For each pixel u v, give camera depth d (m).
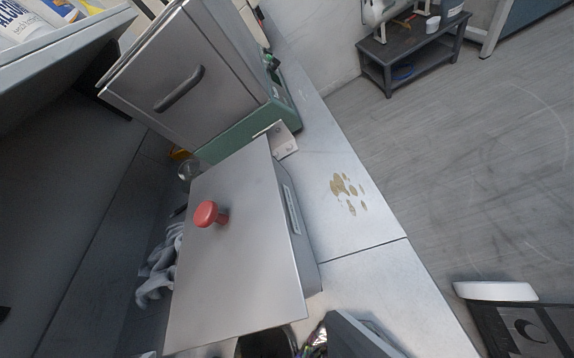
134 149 0.587
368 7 1.063
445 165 0.943
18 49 0.236
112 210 0.435
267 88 0.307
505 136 0.873
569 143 0.752
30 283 0.313
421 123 1.118
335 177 0.278
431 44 1.275
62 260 0.355
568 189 0.694
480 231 0.760
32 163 0.378
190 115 0.289
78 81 0.495
